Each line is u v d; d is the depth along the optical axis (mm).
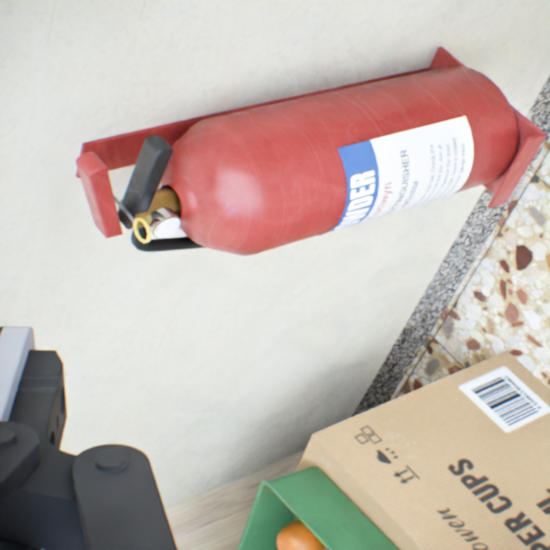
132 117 1136
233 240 1132
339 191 1161
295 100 1207
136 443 1731
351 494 1698
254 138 1116
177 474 1922
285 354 1798
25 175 1107
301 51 1216
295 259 1573
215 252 1434
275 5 1131
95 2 983
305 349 1828
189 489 2008
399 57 1335
